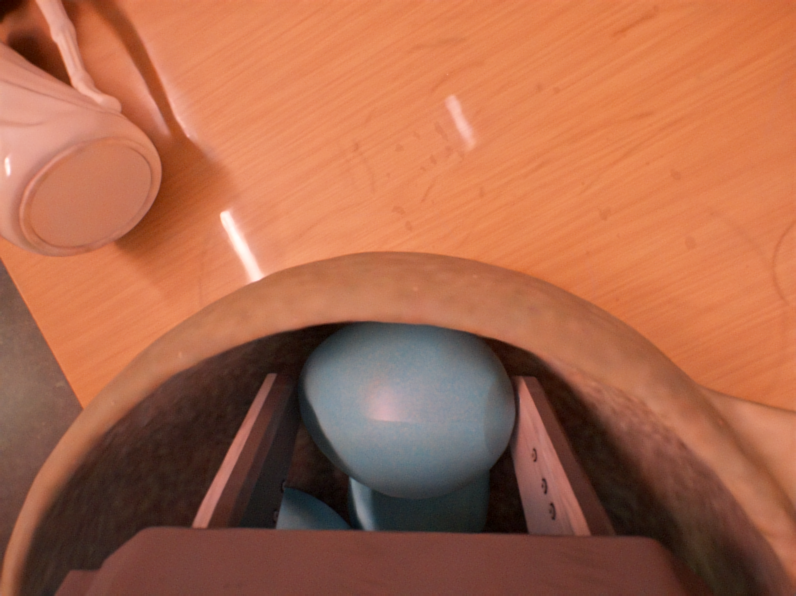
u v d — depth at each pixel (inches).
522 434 4.88
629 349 3.25
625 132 7.86
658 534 5.64
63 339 9.37
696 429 3.02
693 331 7.98
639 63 7.75
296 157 8.54
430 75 8.16
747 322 7.87
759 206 7.71
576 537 2.93
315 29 8.33
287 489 6.30
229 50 8.54
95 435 3.58
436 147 8.24
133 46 8.74
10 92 6.49
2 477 48.89
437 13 8.07
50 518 3.87
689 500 5.08
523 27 7.92
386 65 8.23
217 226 8.82
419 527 5.97
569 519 3.52
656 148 7.82
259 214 8.71
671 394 3.08
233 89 8.58
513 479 7.57
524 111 8.02
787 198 7.65
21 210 6.45
